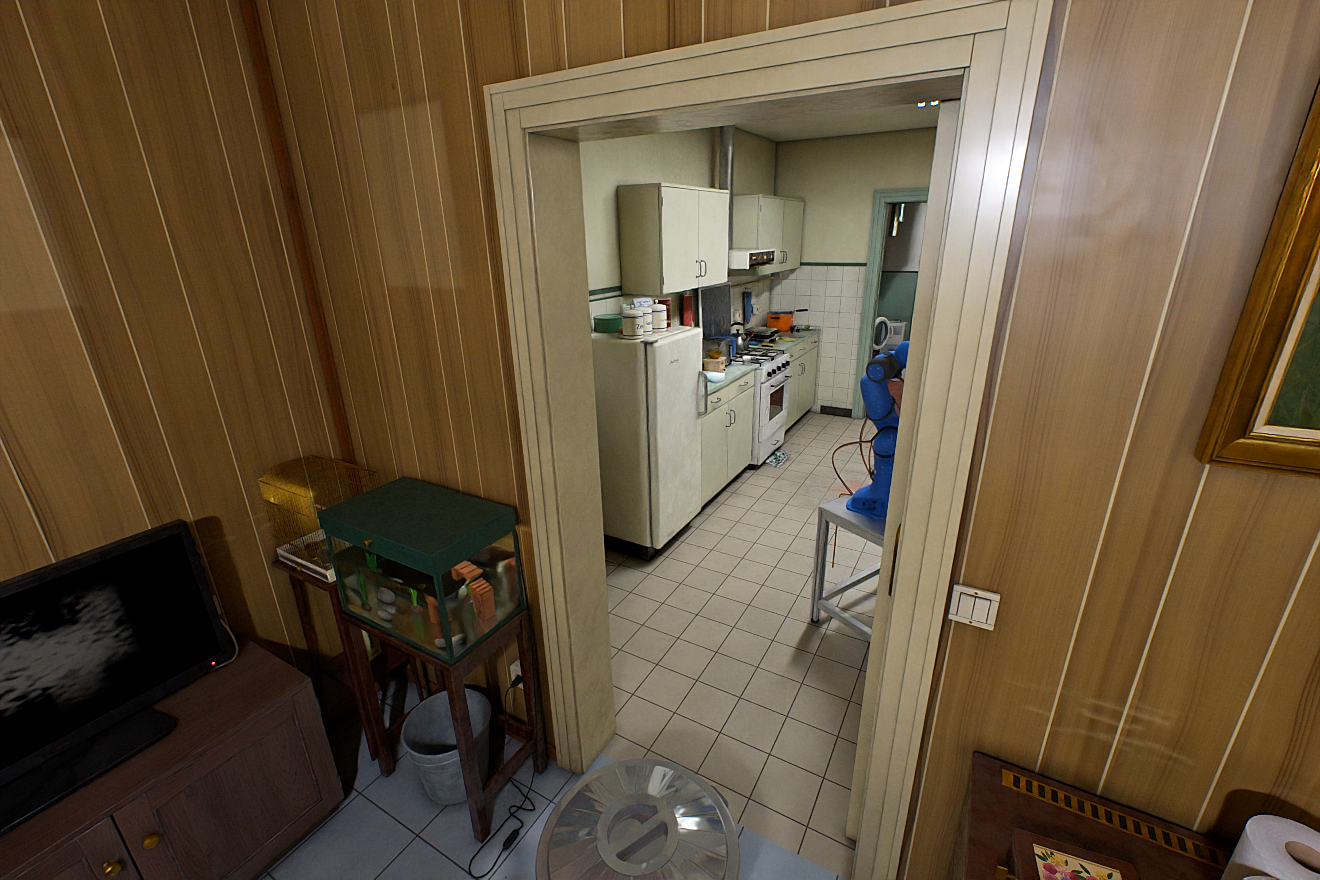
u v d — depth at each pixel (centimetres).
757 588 307.4
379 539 156.3
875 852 146.1
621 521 333.6
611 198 331.1
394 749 215.3
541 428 159.8
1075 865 92.7
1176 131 80.3
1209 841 103.6
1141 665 103.3
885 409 236.5
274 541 196.9
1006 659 115.2
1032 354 97.1
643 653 261.7
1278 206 76.6
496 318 157.2
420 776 191.6
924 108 397.7
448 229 156.0
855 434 533.5
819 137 514.9
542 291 146.7
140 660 150.4
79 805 133.9
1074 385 95.4
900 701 128.4
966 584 114.7
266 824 167.2
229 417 179.2
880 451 234.3
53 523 148.1
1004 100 87.3
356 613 178.5
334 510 170.8
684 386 320.8
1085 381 94.5
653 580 316.3
